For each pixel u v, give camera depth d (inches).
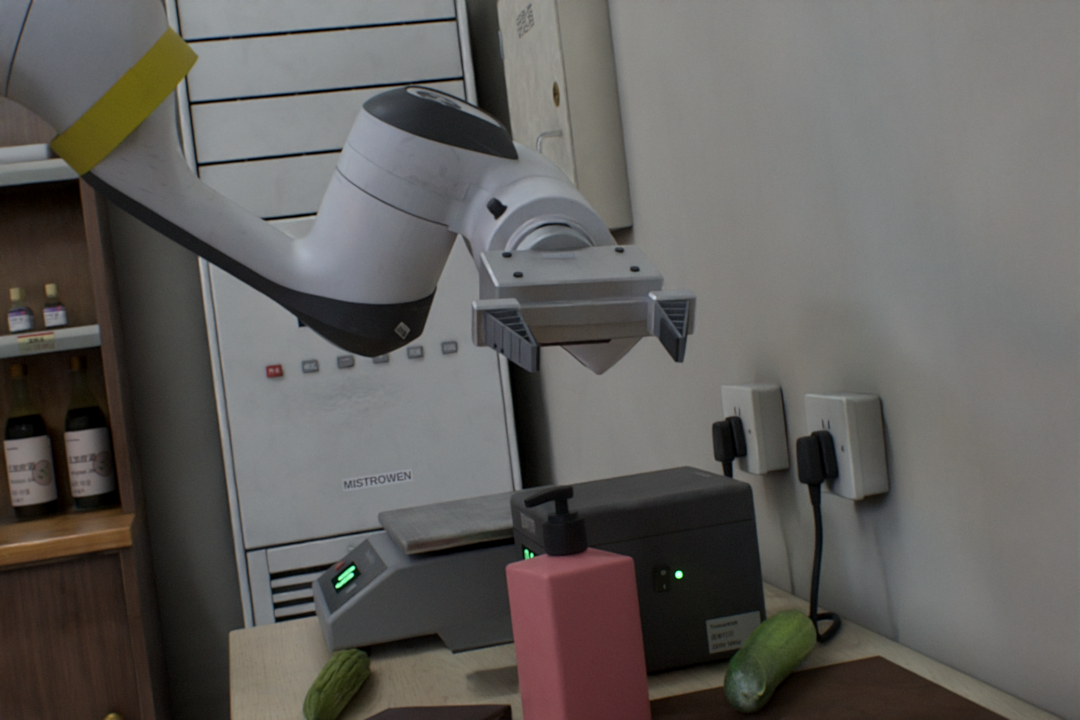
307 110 93.23
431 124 36.58
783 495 57.52
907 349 45.52
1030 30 36.73
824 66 48.89
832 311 50.73
